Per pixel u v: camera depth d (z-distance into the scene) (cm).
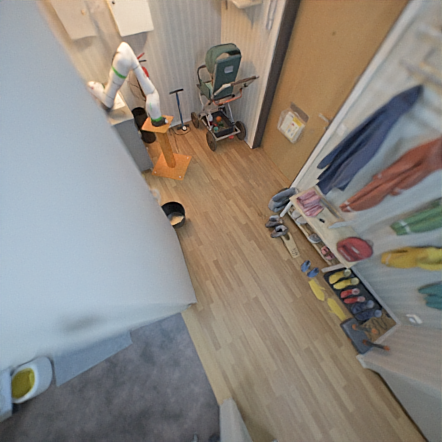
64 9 158.8
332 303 198.2
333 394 166.8
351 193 172.2
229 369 173.1
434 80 82.5
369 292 201.9
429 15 91.1
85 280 32.2
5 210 22.3
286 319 191.5
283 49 178.5
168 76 246.0
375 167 143.9
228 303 196.9
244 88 242.3
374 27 119.3
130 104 251.8
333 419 159.7
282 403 163.6
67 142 42.2
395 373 140.9
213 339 183.0
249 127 271.9
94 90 171.6
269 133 258.0
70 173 39.1
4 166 24.2
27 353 30.0
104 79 216.4
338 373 173.3
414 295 162.1
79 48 186.6
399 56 106.2
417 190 126.7
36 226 25.9
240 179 265.9
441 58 93.6
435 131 106.8
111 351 176.7
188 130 306.3
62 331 33.3
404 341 164.6
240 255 219.0
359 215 175.1
